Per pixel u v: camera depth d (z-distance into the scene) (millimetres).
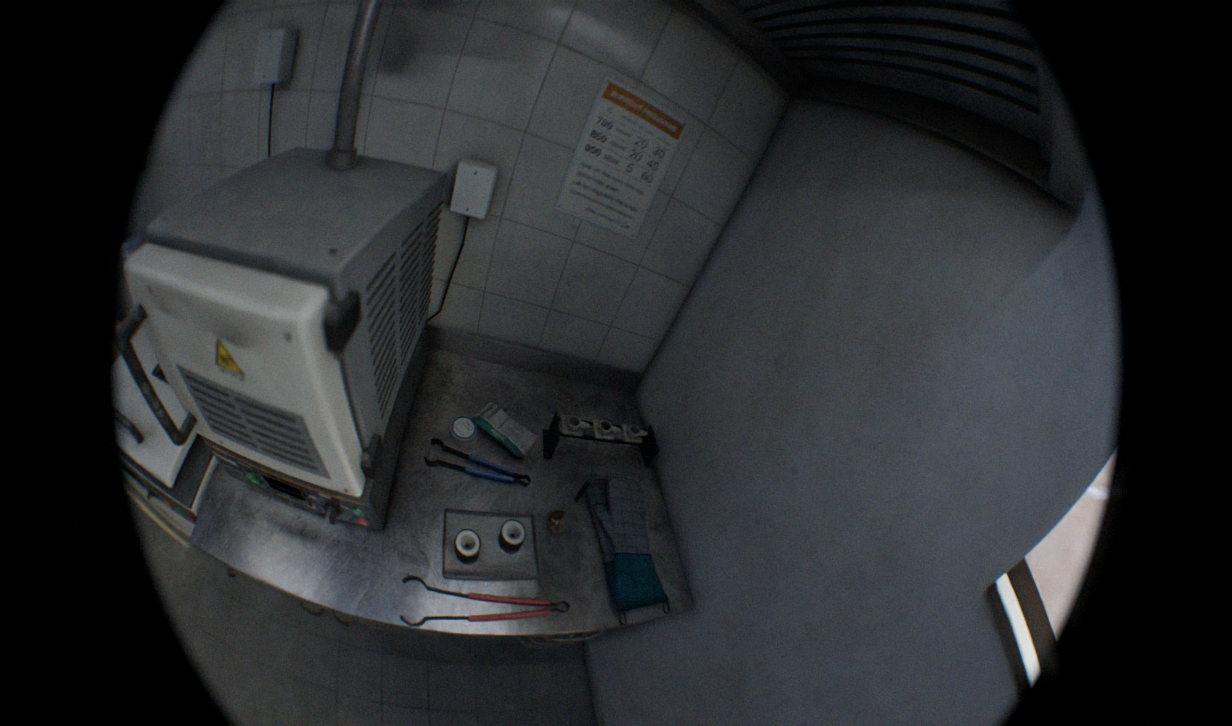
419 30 356
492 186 594
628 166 665
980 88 121
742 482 617
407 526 487
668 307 953
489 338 877
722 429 710
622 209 731
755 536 546
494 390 856
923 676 157
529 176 635
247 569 209
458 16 366
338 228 251
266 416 211
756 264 690
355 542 400
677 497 808
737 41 483
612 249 798
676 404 901
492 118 531
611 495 750
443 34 381
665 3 428
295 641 467
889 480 330
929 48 151
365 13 209
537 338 923
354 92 290
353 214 282
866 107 376
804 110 555
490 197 622
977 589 147
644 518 747
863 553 334
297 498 335
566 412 929
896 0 135
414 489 549
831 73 418
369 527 422
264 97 256
